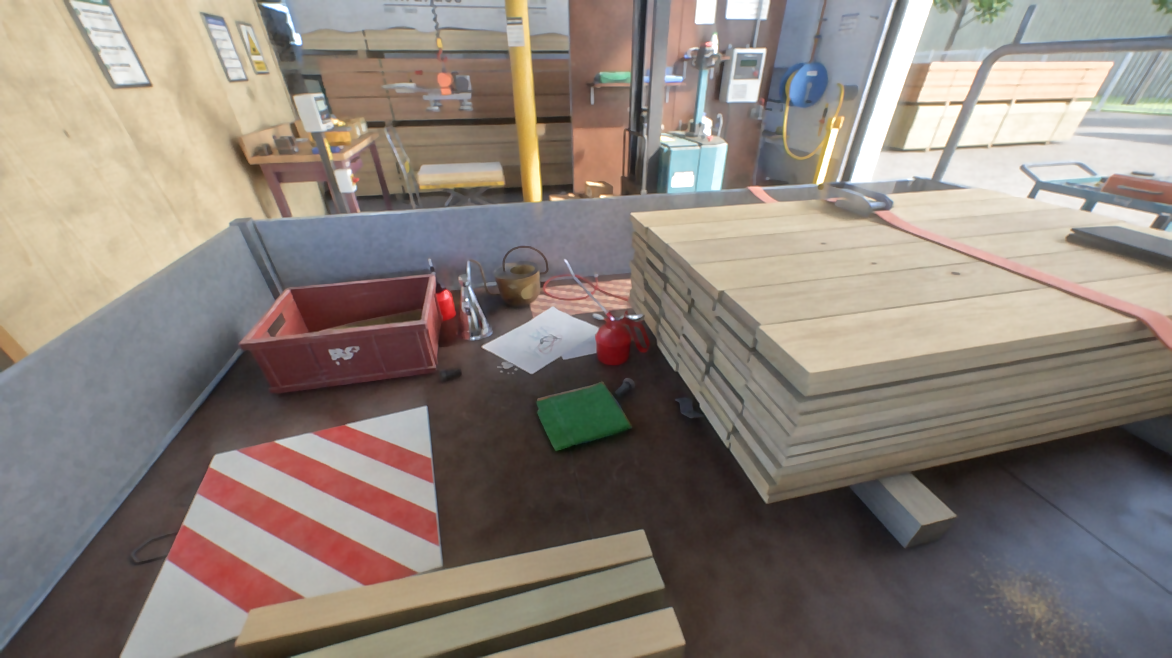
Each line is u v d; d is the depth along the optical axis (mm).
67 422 723
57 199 1495
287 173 2751
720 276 815
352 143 3068
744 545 718
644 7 3128
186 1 2340
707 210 1194
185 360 1002
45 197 1456
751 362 689
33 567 646
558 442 901
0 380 643
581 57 3728
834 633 606
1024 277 807
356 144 3027
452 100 4677
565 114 5008
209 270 1128
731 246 952
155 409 901
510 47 3381
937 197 1305
